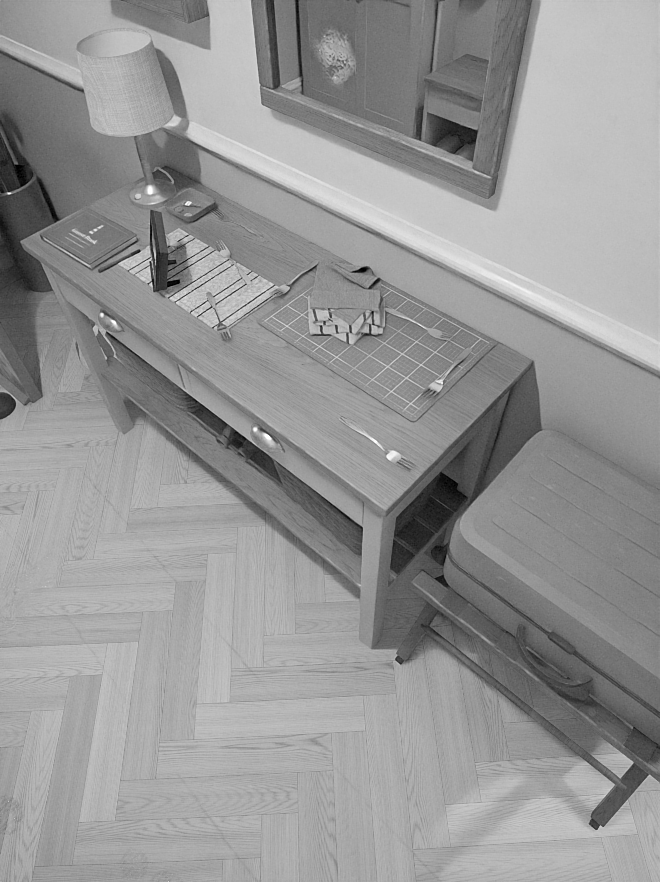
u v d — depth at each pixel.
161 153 1.865
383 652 1.766
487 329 1.385
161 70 1.532
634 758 1.144
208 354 1.377
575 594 1.094
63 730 1.659
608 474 1.245
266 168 1.545
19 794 1.567
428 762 1.589
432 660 1.748
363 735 1.634
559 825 1.495
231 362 1.360
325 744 1.623
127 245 1.626
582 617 1.072
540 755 1.591
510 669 1.726
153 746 1.630
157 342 1.407
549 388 1.363
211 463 1.800
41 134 2.363
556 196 1.079
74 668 1.760
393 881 1.437
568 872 1.436
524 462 1.269
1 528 2.046
